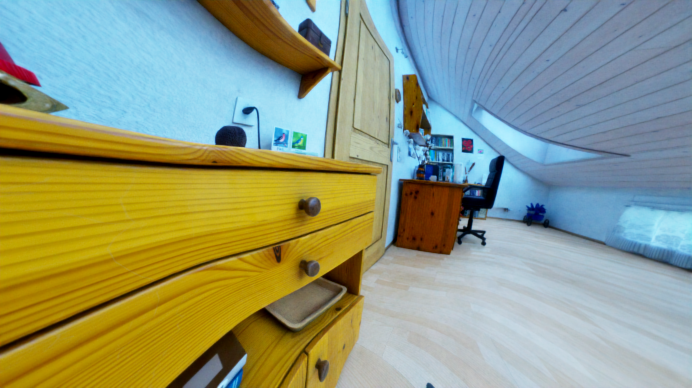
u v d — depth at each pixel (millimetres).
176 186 129
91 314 116
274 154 222
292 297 518
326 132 837
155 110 305
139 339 130
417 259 1618
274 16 343
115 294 118
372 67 1157
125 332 125
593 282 1282
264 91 519
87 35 277
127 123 287
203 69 354
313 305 494
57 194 102
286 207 264
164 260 128
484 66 1543
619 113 1413
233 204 185
